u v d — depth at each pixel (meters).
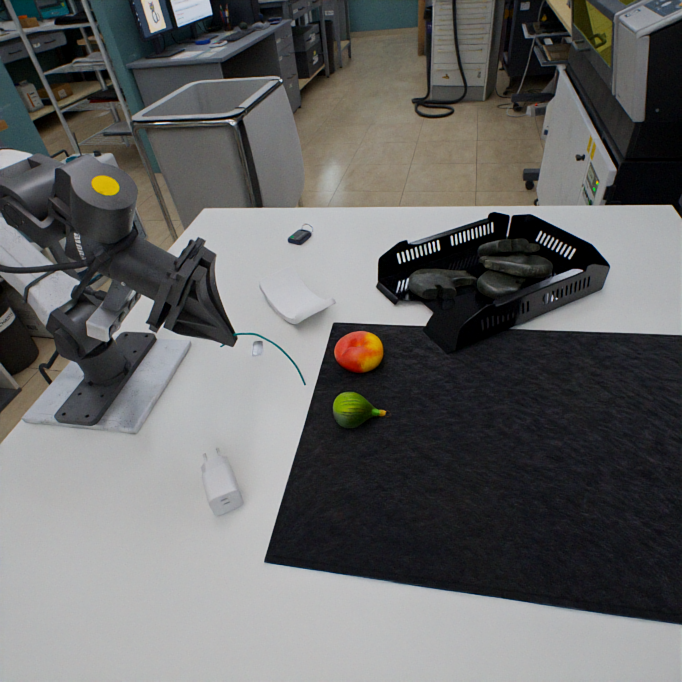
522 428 0.606
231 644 0.457
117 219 0.443
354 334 0.715
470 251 0.934
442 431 0.615
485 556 0.490
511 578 0.472
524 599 0.456
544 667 0.418
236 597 0.489
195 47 3.380
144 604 0.493
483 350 0.721
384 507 0.543
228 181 1.835
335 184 3.126
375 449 0.604
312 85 5.251
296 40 4.687
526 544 0.496
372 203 2.855
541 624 0.443
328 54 5.414
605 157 1.413
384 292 0.853
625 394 0.631
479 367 0.695
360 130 3.912
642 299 0.780
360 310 0.834
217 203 1.917
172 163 1.834
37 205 0.469
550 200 2.174
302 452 0.612
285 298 0.858
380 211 1.115
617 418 0.603
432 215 1.074
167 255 0.511
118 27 3.042
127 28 3.122
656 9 1.169
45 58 5.526
